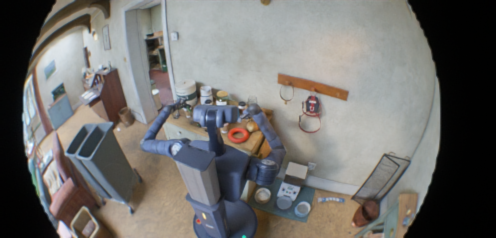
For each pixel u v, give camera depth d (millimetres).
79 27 2673
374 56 756
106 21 1972
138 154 2137
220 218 732
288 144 1534
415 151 703
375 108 923
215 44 1359
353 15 701
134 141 2369
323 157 1404
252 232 1065
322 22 864
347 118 1109
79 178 1111
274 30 1073
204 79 1616
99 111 2753
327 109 1174
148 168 1936
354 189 1346
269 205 1513
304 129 1370
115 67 2459
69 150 957
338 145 1262
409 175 697
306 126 1346
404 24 399
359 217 962
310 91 1126
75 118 3042
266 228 1296
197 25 1330
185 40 1474
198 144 782
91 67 3376
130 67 2158
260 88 1385
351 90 991
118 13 1719
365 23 675
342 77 988
